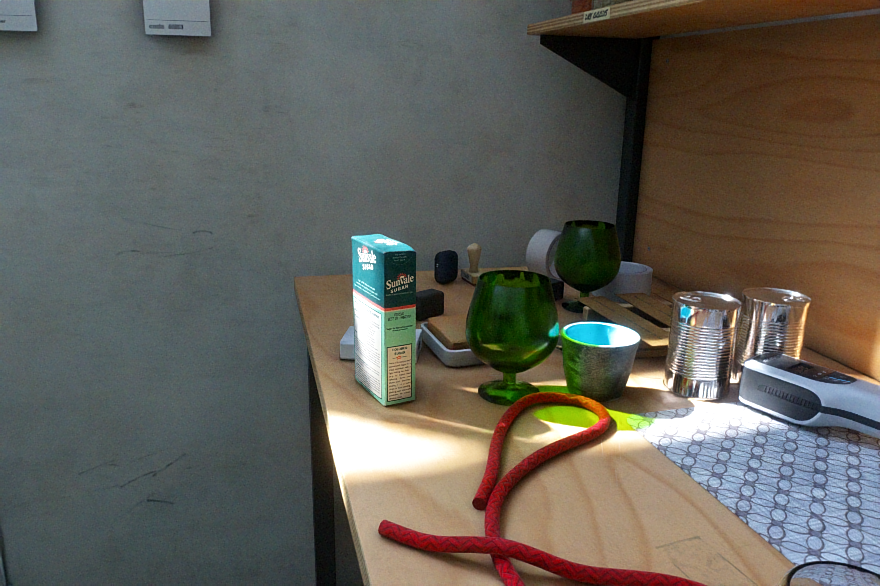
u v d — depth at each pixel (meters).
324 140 1.312
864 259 0.886
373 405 0.781
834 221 0.930
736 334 0.805
